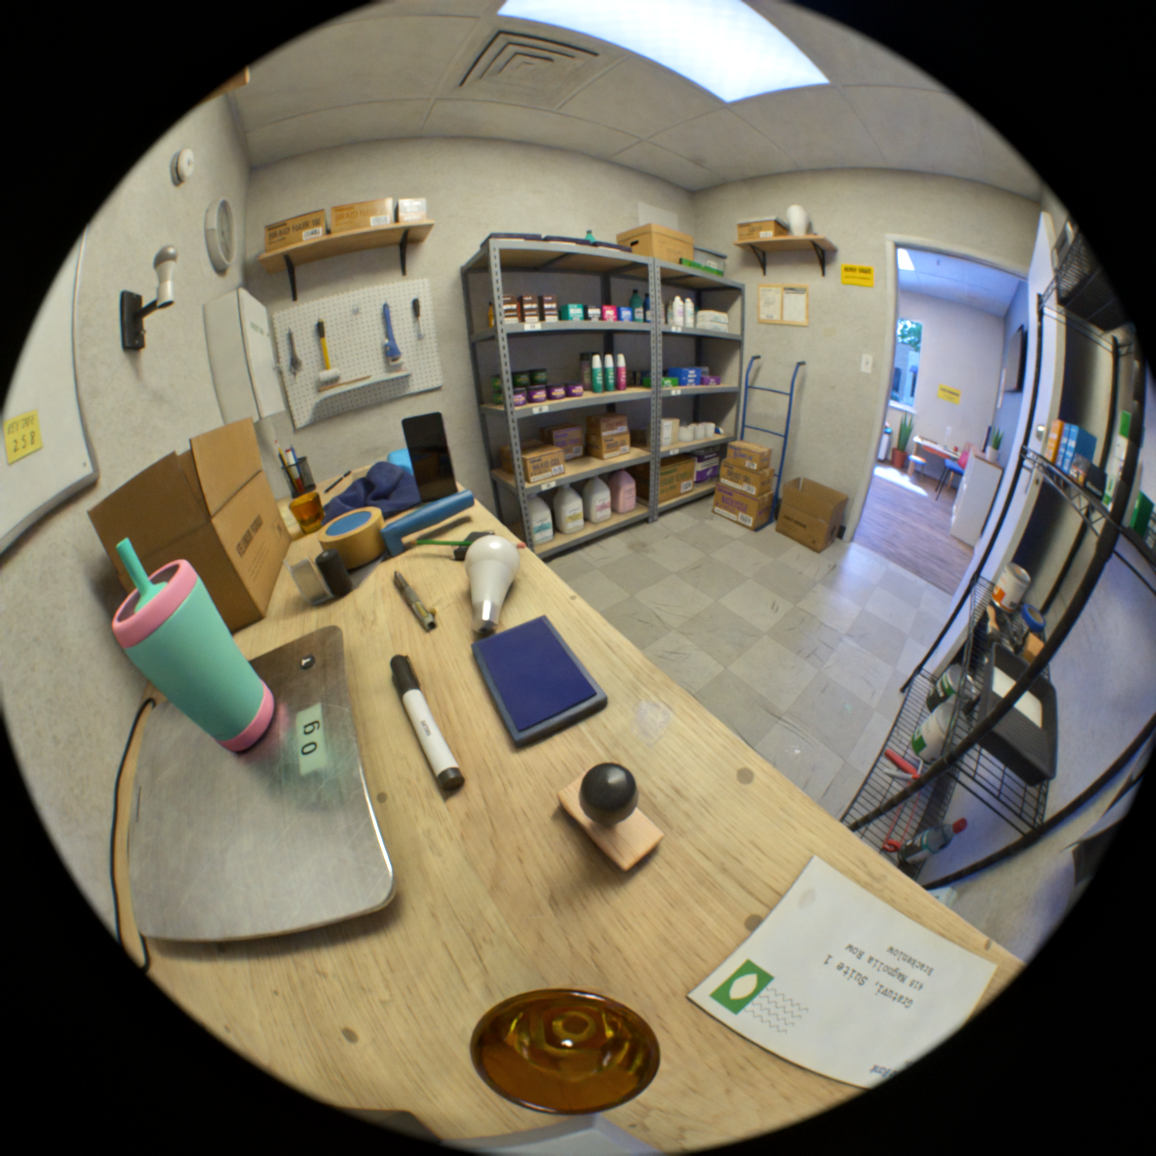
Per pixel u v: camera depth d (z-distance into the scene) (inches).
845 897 4.00
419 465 22.28
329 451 56.53
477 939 4.43
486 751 8.64
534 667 10.51
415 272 48.82
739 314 79.48
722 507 92.97
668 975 3.64
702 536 86.25
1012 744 9.28
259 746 6.78
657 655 55.49
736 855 5.77
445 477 23.07
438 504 18.79
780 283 64.63
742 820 6.48
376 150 27.69
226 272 21.35
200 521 9.81
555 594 14.32
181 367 15.67
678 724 9.04
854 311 53.16
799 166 37.25
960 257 23.84
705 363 97.49
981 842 10.08
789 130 24.64
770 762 37.54
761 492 82.78
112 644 6.61
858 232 40.05
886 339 49.89
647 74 17.35
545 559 81.56
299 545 20.21
